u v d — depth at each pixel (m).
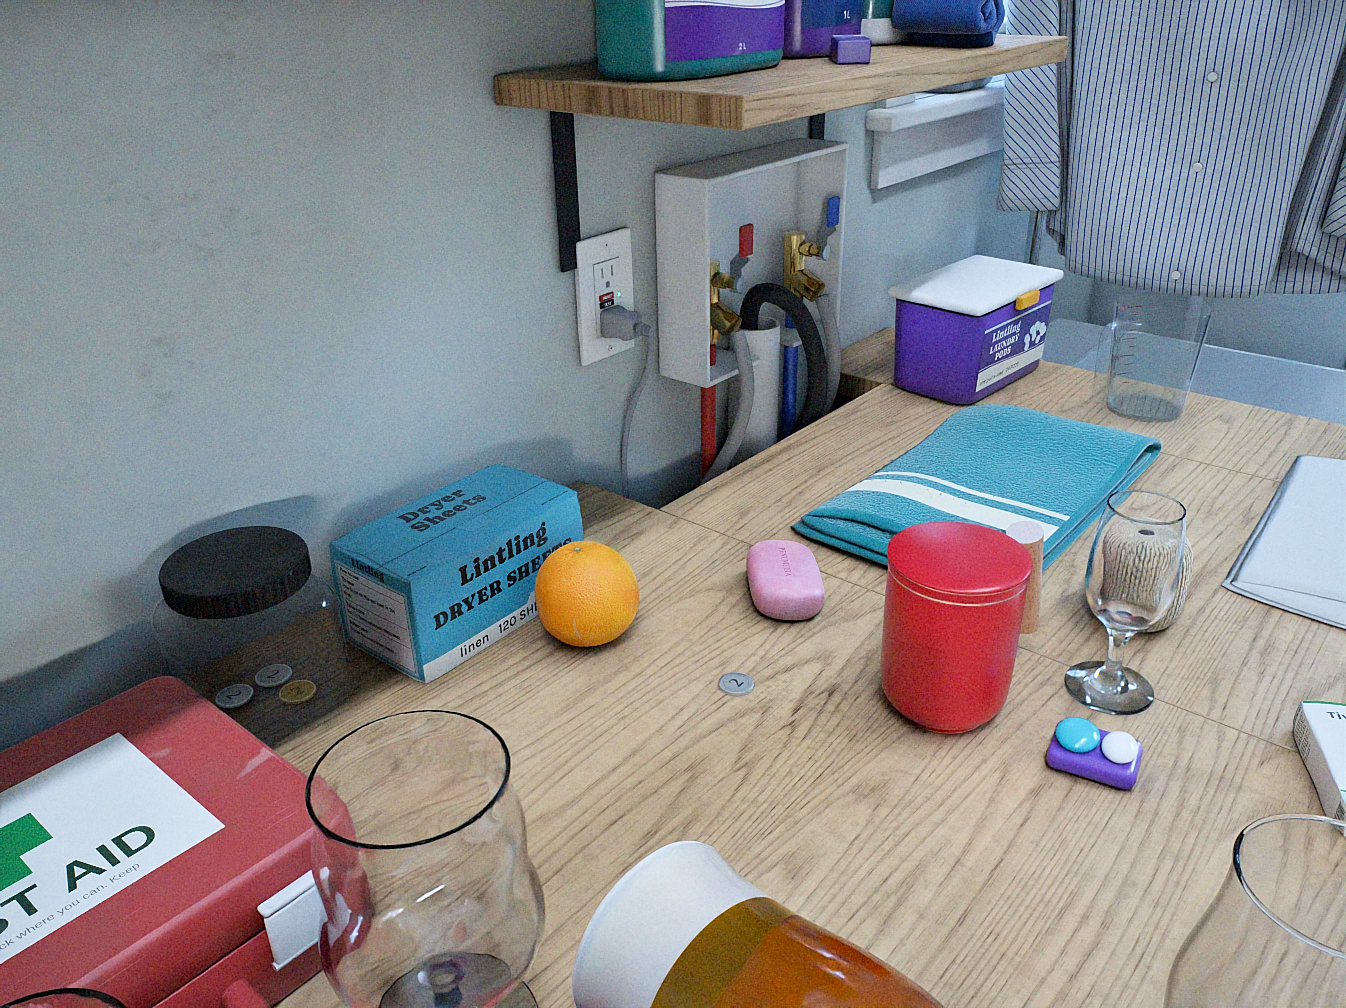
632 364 1.052
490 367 0.911
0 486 0.639
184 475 0.727
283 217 0.728
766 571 0.818
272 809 0.525
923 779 0.657
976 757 0.674
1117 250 1.316
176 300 0.688
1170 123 1.241
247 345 0.735
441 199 0.823
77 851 0.502
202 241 0.690
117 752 0.564
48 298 0.630
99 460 0.680
